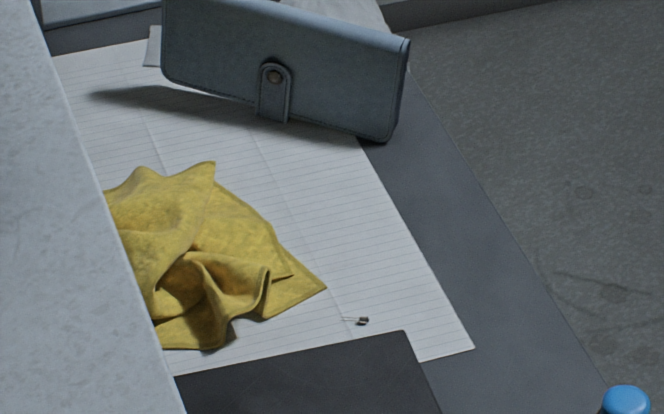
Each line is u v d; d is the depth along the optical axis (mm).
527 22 2957
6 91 639
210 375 1077
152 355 539
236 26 1329
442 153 1349
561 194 2618
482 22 2955
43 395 526
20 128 623
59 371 533
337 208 1297
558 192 2621
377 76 1318
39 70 649
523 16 2971
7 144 616
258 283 1181
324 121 1362
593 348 2374
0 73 648
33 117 628
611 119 2758
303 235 1273
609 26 2952
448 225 1285
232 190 1310
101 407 522
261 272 1182
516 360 1182
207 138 1357
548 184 2635
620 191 2625
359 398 1064
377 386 1072
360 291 1229
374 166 1336
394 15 2904
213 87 1375
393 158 1343
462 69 2853
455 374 1171
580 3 3003
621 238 2545
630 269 2495
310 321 1206
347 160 1339
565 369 1176
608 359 2358
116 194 1297
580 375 1172
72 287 561
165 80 1413
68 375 532
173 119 1375
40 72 649
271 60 1340
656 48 2906
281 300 1218
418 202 1304
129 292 560
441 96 2797
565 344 1194
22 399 524
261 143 1353
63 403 523
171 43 1360
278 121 1371
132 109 1383
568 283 2471
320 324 1204
